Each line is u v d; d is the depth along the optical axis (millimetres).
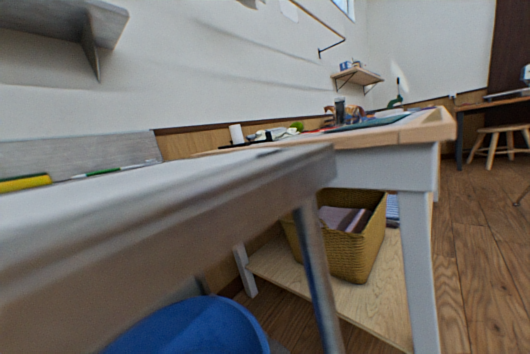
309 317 745
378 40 2557
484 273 821
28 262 69
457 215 1246
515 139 2118
